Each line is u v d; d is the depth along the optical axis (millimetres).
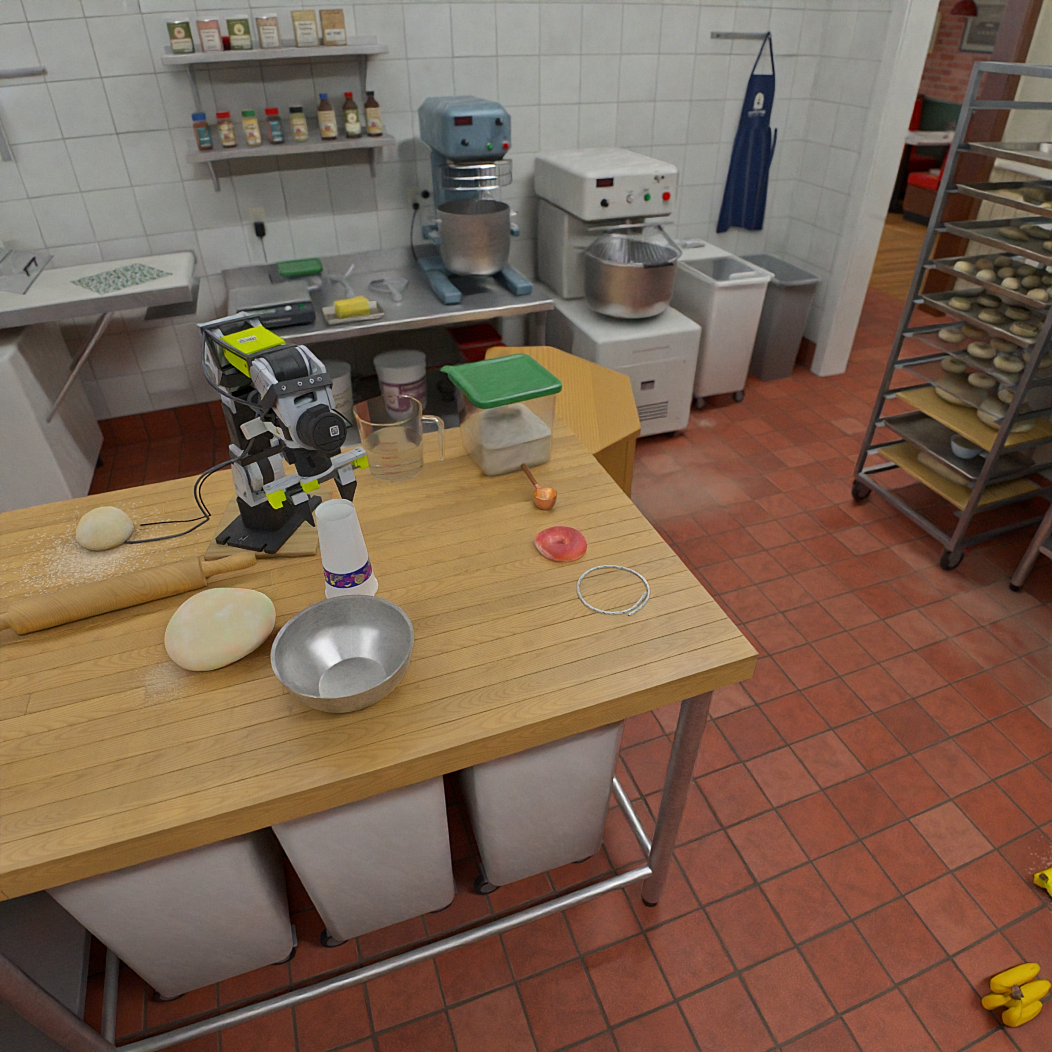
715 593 2501
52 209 2730
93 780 885
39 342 2622
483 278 3201
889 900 1616
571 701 992
